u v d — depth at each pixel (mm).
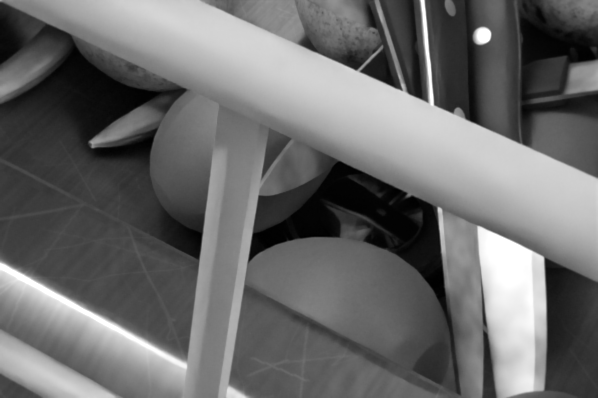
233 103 89
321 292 396
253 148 93
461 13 461
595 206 81
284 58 87
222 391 113
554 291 482
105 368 220
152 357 219
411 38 452
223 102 89
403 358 391
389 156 84
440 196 84
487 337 457
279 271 410
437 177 83
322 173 466
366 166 86
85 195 490
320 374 219
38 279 227
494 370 434
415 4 453
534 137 459
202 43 89
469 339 424
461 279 429
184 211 459
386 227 491
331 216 492
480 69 462
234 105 89
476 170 83
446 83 442
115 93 531
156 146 463
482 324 434
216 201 98
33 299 225
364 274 398
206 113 450
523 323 434
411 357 392
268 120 88
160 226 483
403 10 452
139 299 226
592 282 487
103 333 222
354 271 399
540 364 428
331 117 86
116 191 493
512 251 443
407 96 86
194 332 109
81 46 502
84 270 230
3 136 507
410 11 455
